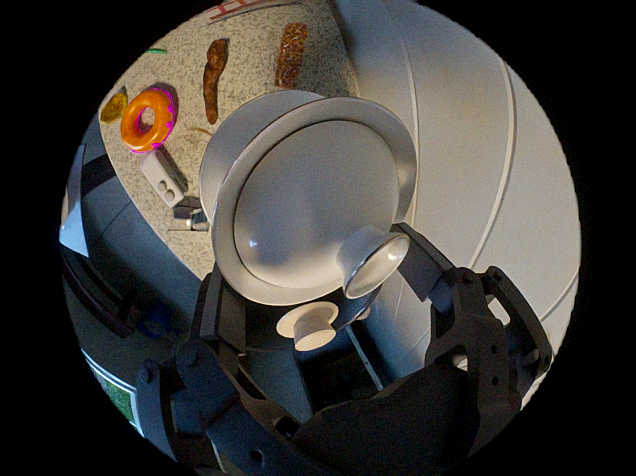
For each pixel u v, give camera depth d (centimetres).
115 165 14.5
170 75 11.6
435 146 18.7
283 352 212.7
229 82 16.8
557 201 5.4
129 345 85.3
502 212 13.3
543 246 8.5
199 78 14.4
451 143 16.1
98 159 22.8
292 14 11.3
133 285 104.3
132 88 8.5
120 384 45.8
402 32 9.8
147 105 11.4
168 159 19.5
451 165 17.8
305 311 22.4
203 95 15.7
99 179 25.9
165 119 14.1
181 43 8.1
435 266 5.8
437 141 17.9
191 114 17.4
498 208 13.8
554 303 6.6
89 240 61.9
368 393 379.7
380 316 85.6
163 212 23.6
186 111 16.7
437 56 9.4
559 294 5.8
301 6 10.1
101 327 59.7
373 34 13.2
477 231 18.0
